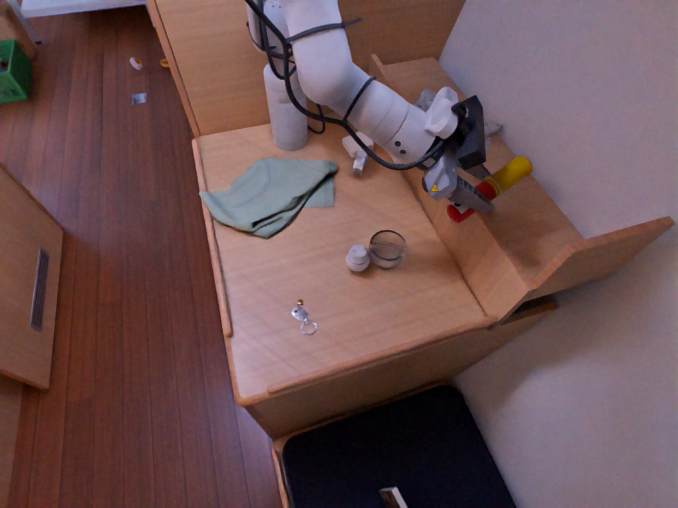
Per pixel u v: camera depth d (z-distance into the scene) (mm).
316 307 736
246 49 869
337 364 655
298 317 720
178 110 2399
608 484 727
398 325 718
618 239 530
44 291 1562
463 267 781
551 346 812
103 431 1376
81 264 1763
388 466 901
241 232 833
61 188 2020
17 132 2259
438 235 839
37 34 2868
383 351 668
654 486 650
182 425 1391
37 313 1480
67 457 1330
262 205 840
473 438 948
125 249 1813
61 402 1429
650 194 607
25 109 2378
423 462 908
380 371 756
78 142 2220
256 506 1259
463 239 754
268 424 841
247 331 707
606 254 567
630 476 686
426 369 883
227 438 1370
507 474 939
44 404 1424
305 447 929
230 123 1013
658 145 593
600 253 554
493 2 864
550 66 747
